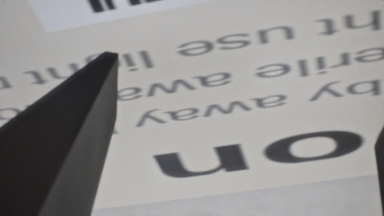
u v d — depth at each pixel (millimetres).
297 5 79
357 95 93
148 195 117
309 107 96
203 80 91
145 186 115
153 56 87
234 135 102
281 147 104
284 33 83
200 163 108
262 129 100
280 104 95
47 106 58
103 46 86
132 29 83
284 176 111
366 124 99
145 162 108
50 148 53
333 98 94
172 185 114
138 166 109
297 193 127
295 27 82
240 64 88
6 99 95
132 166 109
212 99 95
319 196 128
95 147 65
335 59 87
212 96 94
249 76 90
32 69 90
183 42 85
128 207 132
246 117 98
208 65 89
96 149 65
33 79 92
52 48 86
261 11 80
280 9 80
